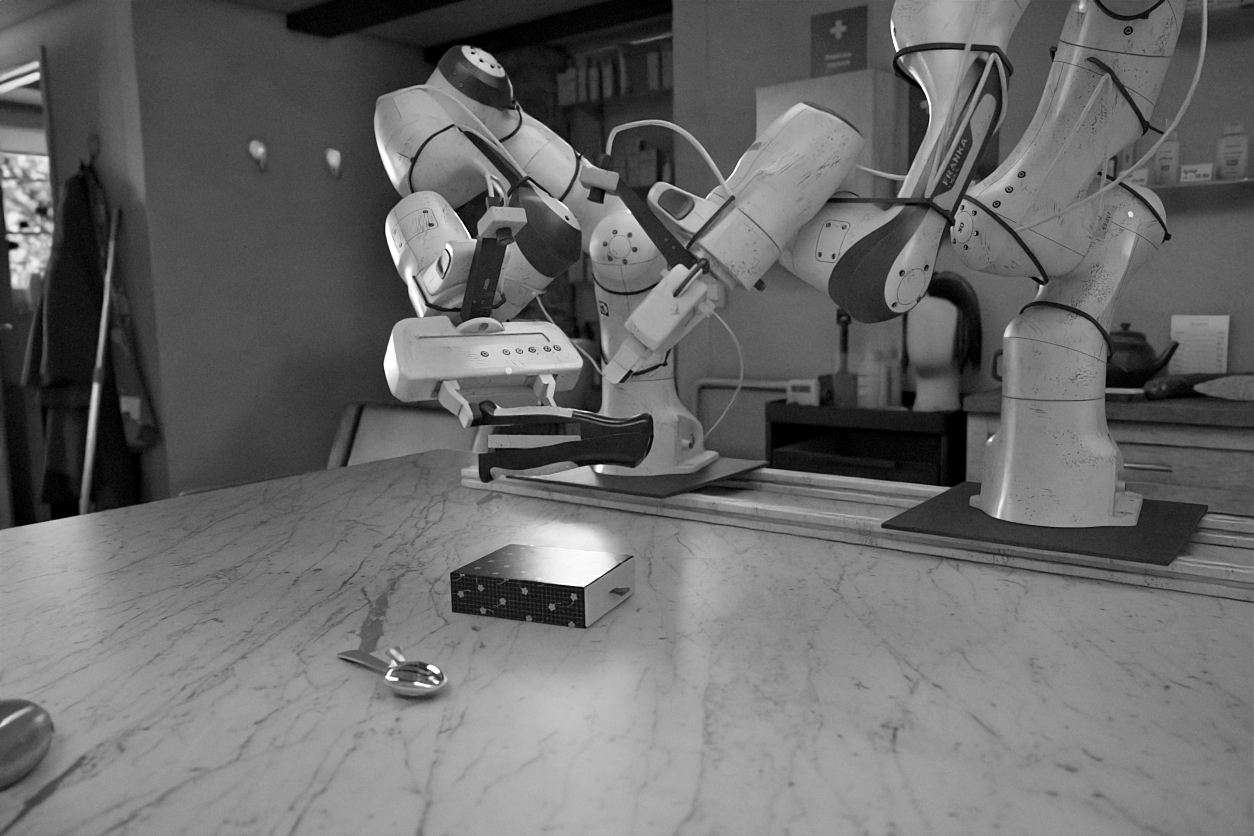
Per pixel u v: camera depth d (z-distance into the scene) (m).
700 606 0.951
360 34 3.977
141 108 3.297
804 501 1.413
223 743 0.679
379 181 4.094
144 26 3.289
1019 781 0.603
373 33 3.988
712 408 2.865
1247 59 1.985
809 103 0.891
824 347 2.625
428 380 0.919
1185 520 1.103
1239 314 2.043
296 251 3.800
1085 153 1.012
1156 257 2.124
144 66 3.297
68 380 3.375
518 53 4.077
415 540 1.234
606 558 0.981
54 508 4.420
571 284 4.350
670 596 0.985
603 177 0.907
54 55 3.612
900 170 2.445
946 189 0.876
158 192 3.359
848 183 0.941
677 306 0.828
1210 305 2.073
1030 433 1.098
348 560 1.147
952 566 1.069
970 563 1.079
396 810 0.585
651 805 0.584
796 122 0.878
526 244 1.072
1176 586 0.965
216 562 1.150
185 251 3.447
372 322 4.108
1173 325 2.075
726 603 0.959
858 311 0.903
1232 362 2.060
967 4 0.863
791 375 2.695
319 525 1.328
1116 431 1.816
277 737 0.686
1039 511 1.091
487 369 0.953
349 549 1.197
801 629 0.881
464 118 1.355
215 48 3.492
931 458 2.439
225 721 0.714
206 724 0.710
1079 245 1.059
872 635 0.862
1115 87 0.983
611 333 1.439
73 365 3.392
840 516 1.184
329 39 3.862
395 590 1.025
